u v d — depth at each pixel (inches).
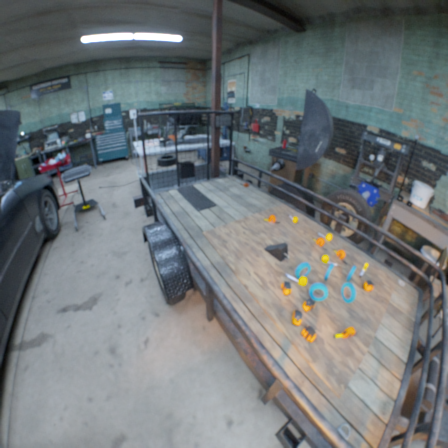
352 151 102.00
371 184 78.42
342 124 103.18
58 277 66.10
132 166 207.43
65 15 65.71
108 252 82.92
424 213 54.17
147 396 37.73
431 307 29.82
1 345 27.88
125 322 54.90
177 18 102.38
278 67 135.86
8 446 14.65
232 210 82.39
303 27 101.45
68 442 23.18
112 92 198.09
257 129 179.75
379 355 28.89
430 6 28.96
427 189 52.86
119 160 235.85
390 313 36.99
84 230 96.95
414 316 34.29
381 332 33.28
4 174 51.24
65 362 39.59
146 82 214.63
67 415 28.30
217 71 91.21
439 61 39.01
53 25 68.50
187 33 139.92
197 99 261.85
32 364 35.16
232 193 98.02
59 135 177.66
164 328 54.85
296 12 89.87
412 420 13.52
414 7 35.87
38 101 149.31
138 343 49.67
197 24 112.42
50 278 64.79
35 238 63.02
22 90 131.47
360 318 37.09
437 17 29.77
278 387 22.28
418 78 52.24
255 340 26.17
